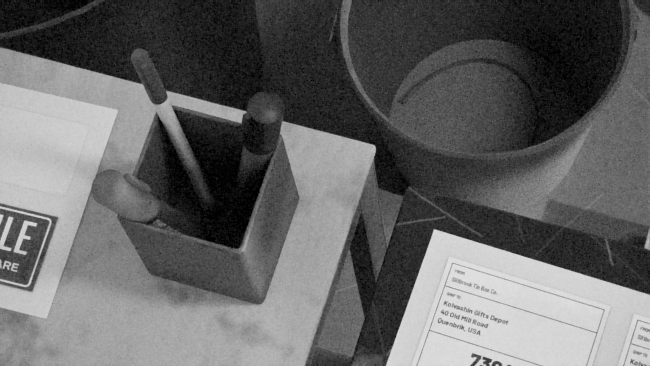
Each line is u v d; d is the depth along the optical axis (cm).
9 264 107.2
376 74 181.2
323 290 105.1
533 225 105.4
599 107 160.4
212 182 107.8
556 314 103.2
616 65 163.8
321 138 108.5
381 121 161.9
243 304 105.2
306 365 105.8
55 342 105.4
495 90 189.4
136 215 95.4
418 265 105.1
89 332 105.4
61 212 108.2
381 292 104.8
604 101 160.6
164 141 101.4
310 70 192.7
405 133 162.4
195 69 161.8
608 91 162.0
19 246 107.6
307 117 190.7
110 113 110.3
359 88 164.3
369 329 104.0
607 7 169.4
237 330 104.7
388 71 185.4
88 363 104.8
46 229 107.8
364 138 189.3
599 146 186.7
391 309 104.3
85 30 140.3
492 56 190.9
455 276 104.6
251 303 105.2
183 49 155.9
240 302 105.3
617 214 183.9
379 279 105.0
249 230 96.2
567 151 170.4
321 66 192.7
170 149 103.1
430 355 103.0
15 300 106.5
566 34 182.5
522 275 104.3
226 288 103.6
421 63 191.3
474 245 105.2
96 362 104.7
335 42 166.4
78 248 107.4
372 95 179.0
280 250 105.6
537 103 188.5
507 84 189.6
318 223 106.6
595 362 102.1
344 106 190.8
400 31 183.2
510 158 159.8
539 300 103.6
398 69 188.0
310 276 105.5
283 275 105.6
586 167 186.0
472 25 189.1
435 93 189.9
